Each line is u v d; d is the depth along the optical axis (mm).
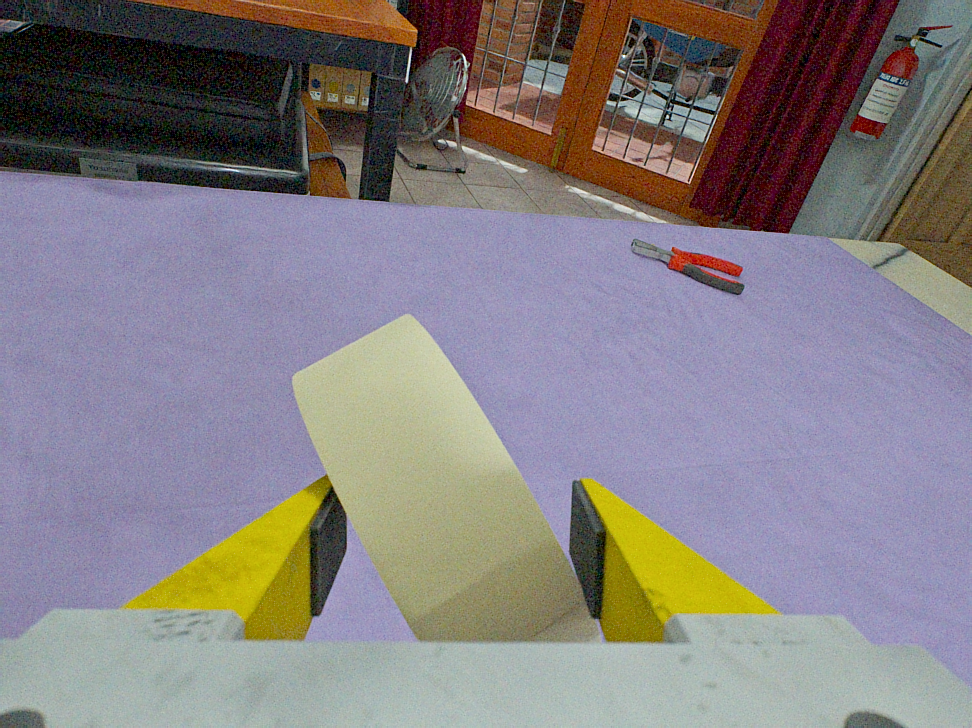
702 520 496
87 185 719
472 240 817
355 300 645
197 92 910
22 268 571
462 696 66
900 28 2562
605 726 62
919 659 74
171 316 561
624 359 663
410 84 3226
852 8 2537
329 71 2853
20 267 571
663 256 881
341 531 161
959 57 2508
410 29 836
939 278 1091
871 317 890
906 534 534
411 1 3219
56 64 875
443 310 665
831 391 700
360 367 165
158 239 659
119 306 557
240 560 115
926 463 626
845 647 76
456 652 73
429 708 64
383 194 967
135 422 455
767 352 742
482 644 74
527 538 143
